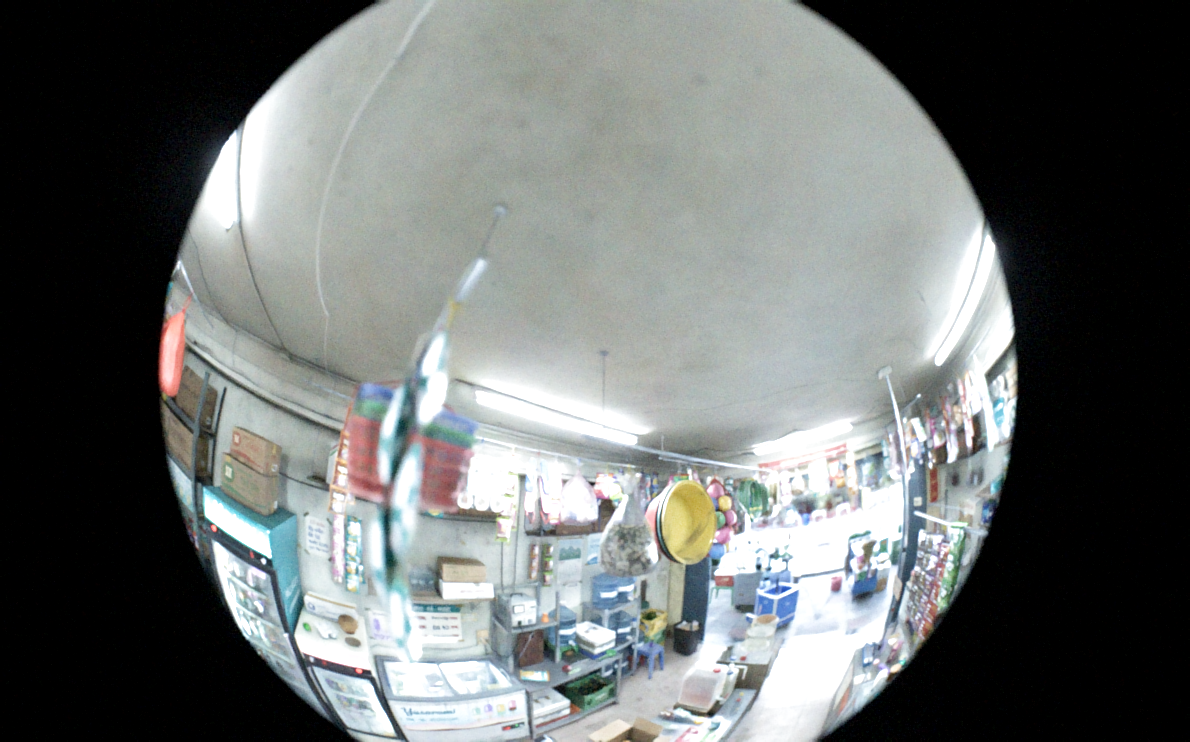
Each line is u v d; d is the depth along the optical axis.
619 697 1.362
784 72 0.113
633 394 1.216
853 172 0.212
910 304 0.424
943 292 0.278
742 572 3.508
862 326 0.607
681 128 0.269
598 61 0.179
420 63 0.127
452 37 0.101
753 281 0.548
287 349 0.852
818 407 1.394
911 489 1.213
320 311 0.627
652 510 0.925
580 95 0.233
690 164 0.325
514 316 0.725
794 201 0.332
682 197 0.387
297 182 0.207
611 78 0.205
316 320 0.669
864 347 0.715
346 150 0.215
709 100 0.213
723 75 0.165
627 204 0.414
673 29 0.110
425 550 1.488
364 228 0.397
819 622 1.625
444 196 0.378
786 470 2.710
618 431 1.774
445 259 0.523
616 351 0.883
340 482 0.900
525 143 0.306
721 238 0.456
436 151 0.290
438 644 1.144
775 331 0.716
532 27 0.117
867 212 0.269
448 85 0.184
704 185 0.357
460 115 0.240
